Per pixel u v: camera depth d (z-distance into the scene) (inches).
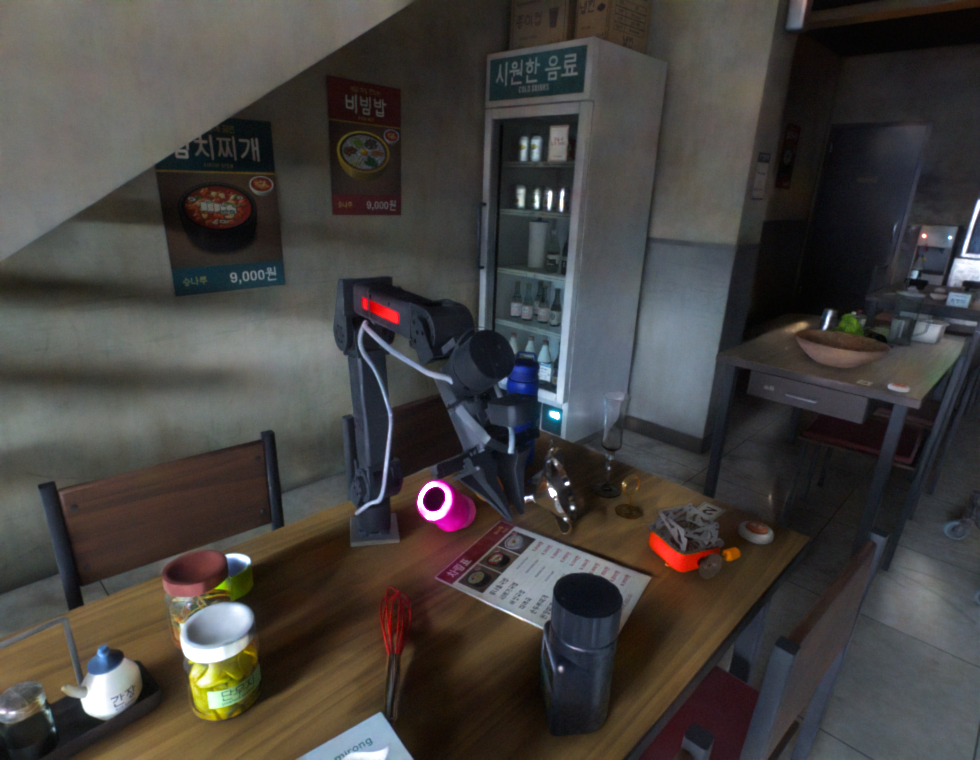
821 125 248.05
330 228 95.45
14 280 68.04
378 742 22.54
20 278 68.39
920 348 101.35
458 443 58.58
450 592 36.05
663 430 128.15
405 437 52.87
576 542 41.66
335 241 96.72
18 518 74.51
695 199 112.71
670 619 34.51
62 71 39.54
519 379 49.68
